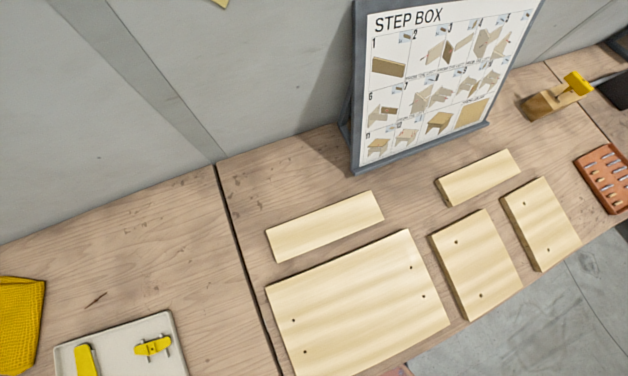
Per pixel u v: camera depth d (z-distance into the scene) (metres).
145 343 0.387
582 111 0.581
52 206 0.397
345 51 0.330
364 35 0.277
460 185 0.484
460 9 0.286
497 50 0.366
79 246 0.452
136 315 0.414
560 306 1.184
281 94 0.376
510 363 1.096
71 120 0.247
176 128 0.350
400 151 0.491
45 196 0.358
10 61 0.164
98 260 0.444
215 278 0.440
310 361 0.381
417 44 0.309
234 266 0.448
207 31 0.223
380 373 0.389
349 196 0.493
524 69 0.624
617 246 1.295
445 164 0.518
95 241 0.456
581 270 1.249
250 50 0.269
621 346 1.114
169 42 0.217
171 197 0.489
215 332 0.410
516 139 0.543
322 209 0.466
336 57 0.336
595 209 0.485
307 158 0.519
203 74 0.275
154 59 0.227
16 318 0.384
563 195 0.497
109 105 0.255
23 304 0.392
